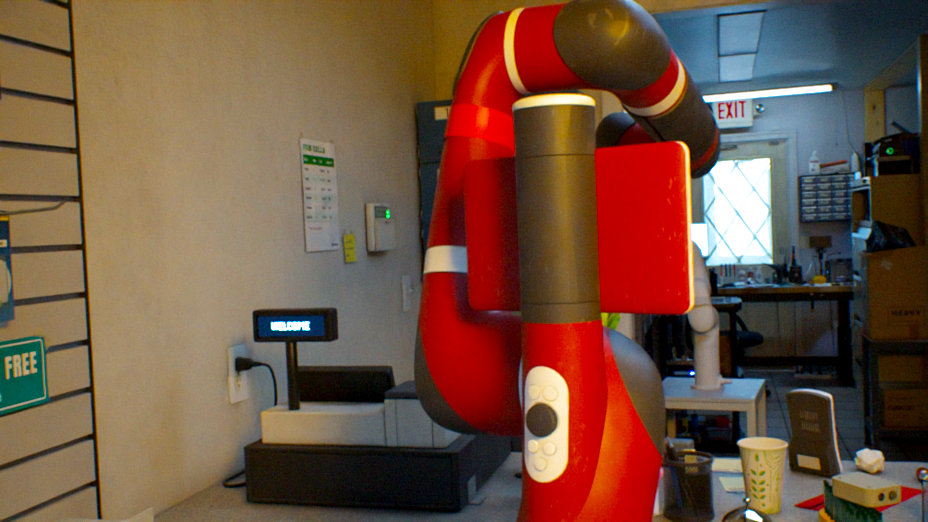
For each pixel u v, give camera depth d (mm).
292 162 2292
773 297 7711
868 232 6115
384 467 1658
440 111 3182
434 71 3467
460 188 1122
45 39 1433
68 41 1484
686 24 5156
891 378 5778
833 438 1740
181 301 1805
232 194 2006
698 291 3515
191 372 1831
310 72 2409
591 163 919
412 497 1646
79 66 1537
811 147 8281
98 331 1563
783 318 8445
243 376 2018
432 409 1085
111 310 1598
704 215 8578
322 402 1809
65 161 1468
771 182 8403
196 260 1860
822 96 8236
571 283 908
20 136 1375
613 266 927
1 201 1335
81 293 1505
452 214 1118
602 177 929
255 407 2075
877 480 1374
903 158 5704
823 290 7582
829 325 8312
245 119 2071
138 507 1654
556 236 906
